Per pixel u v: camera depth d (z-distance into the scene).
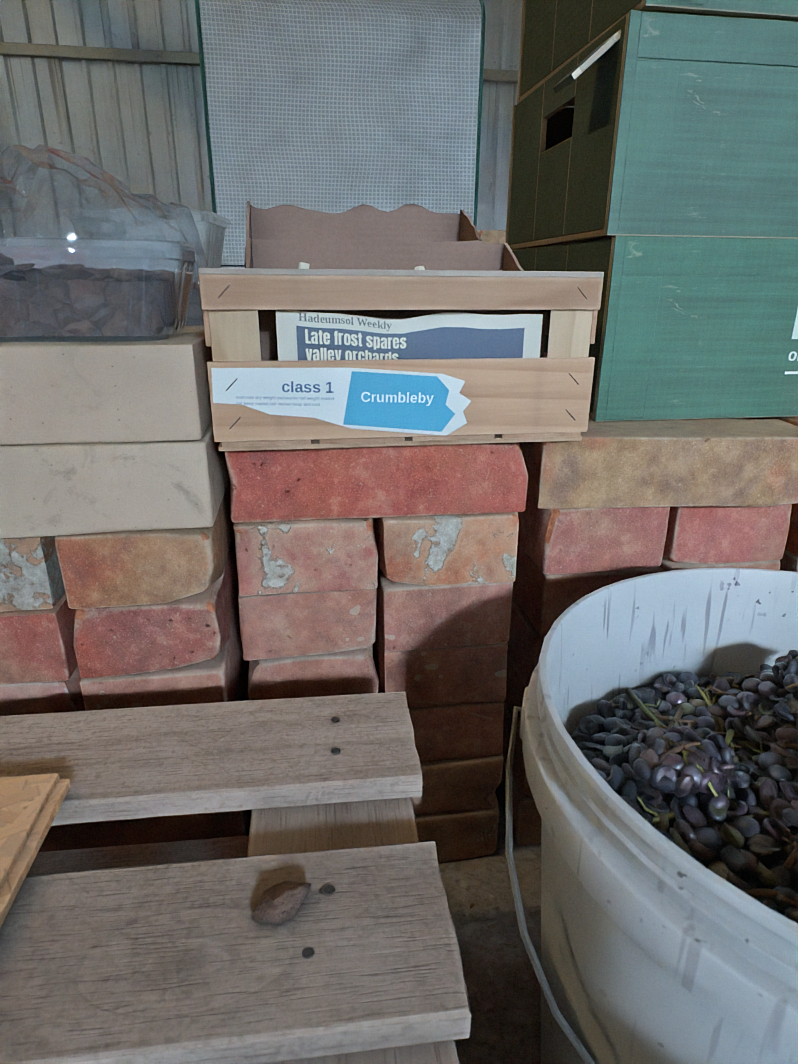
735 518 0.610
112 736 0.464
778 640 0.529
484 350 0.506
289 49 1.401
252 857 0.367
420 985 0.301
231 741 0.459
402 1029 0.288
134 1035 0.280
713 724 0.467
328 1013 0.289
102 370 0.472
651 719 0.476
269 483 0.524
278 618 0.567
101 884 0.350
